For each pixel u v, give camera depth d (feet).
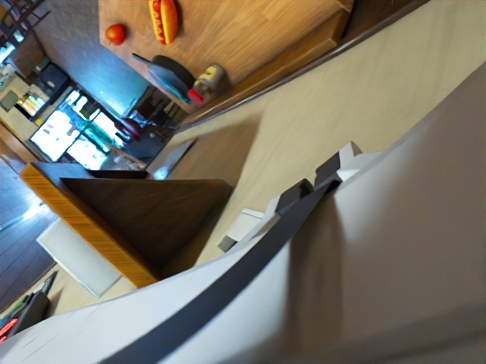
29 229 12.669
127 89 15.941
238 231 0.618
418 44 0.407
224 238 0.661
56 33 17.735
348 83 0.680
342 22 0.855
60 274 2.877
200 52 2.165
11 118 28.235
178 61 2.589
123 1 2.499
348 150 0.184
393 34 0.530
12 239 10.487
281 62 1.307
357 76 0.644
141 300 0.200
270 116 1.191
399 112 0.397
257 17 1.382
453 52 0.289
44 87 26.878
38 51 24.600
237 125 1.590
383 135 0.419
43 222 15.017
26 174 1.042
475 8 0.253
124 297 0.236
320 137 0.687
